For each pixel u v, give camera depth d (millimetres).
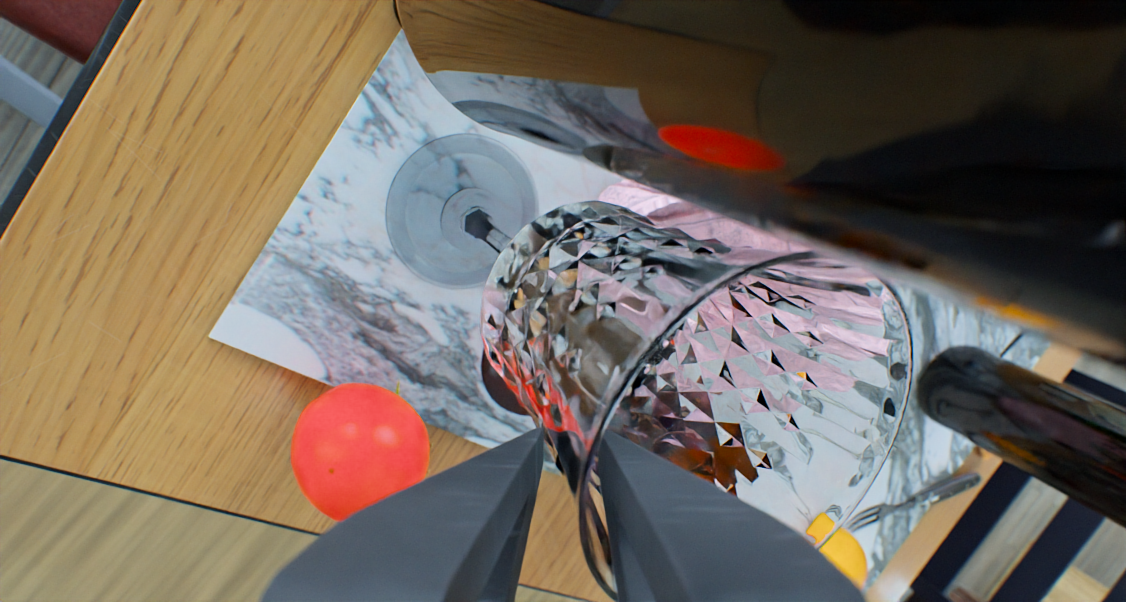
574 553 409
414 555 76
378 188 269
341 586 69
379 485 245
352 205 267
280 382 283
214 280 256
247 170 246
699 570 74
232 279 258
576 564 414
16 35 749
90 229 231
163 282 248
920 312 478
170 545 488
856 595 69
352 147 258
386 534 81
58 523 446
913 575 647
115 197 231
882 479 544
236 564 518
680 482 105
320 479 239
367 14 245
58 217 225
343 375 293
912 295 466
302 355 281
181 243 246
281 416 289
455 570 73
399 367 304
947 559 920
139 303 247
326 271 272
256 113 241
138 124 226
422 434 269
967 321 512
